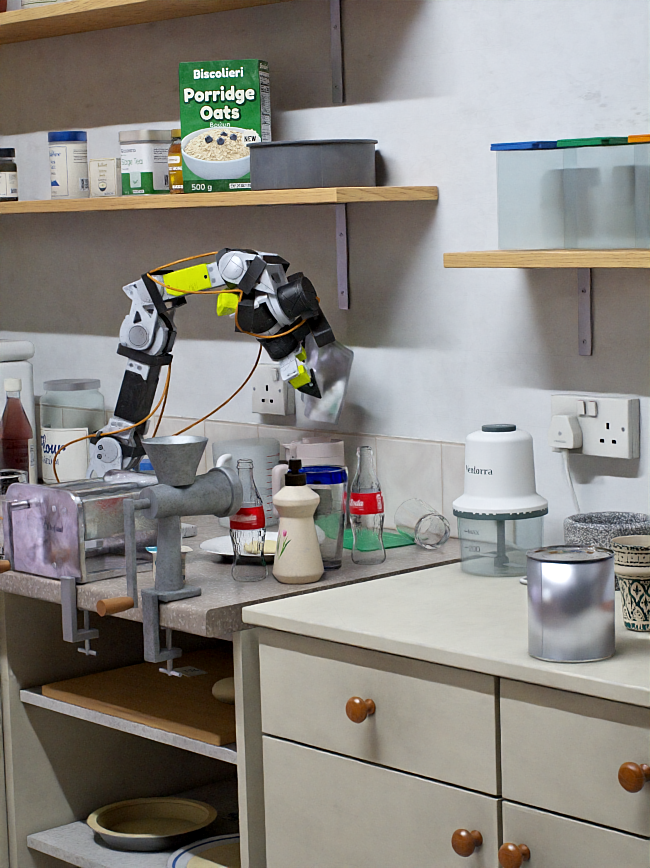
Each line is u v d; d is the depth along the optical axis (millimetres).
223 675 3071
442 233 3055
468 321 3032
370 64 3137
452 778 2356
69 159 3552
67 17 3413
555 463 2928
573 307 2872
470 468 2769
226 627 2613
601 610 2226
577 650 2222
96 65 3681
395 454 3170
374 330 3191
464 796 2344
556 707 2219
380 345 3184
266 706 2605
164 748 3300
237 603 2624
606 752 2170
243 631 2634
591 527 2610
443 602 2591
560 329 2895
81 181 3566
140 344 3100
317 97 3237
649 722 2121
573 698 2199
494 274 2982
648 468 2798
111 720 2911
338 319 3252
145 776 3275
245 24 3353
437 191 3049
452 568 2834
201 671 3097
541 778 2247
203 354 3527
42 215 3861
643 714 2126
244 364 3444
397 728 2419
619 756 2157
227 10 3375
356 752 2480
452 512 3086
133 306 3098
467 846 2305
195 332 3538
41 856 3140
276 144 3004
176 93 3511
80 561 2794
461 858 2358
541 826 2255
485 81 2957
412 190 3011
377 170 3149
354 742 2481
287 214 3321
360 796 2483
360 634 2431
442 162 3040
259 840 2678
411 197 3010
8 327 3990
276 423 3396
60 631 3138
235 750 2705
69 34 3735
